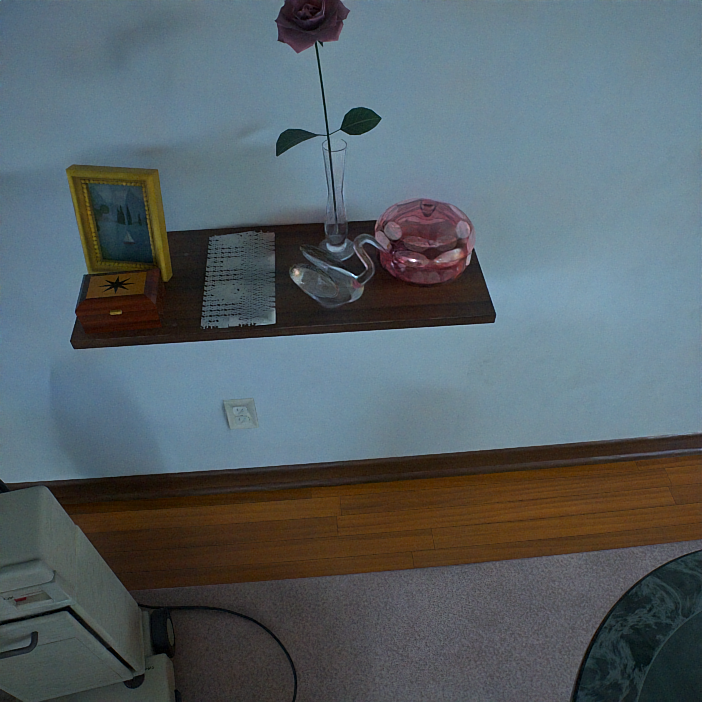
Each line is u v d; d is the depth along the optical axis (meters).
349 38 0.839
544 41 0.863
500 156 1.000
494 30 0.846
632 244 1.168
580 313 1.303
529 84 0.911
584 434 1.672
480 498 1.684
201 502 1.673
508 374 1.440
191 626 1.449
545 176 1.037
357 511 1.659
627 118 0.965
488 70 0.890
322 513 1.655
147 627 1.344
